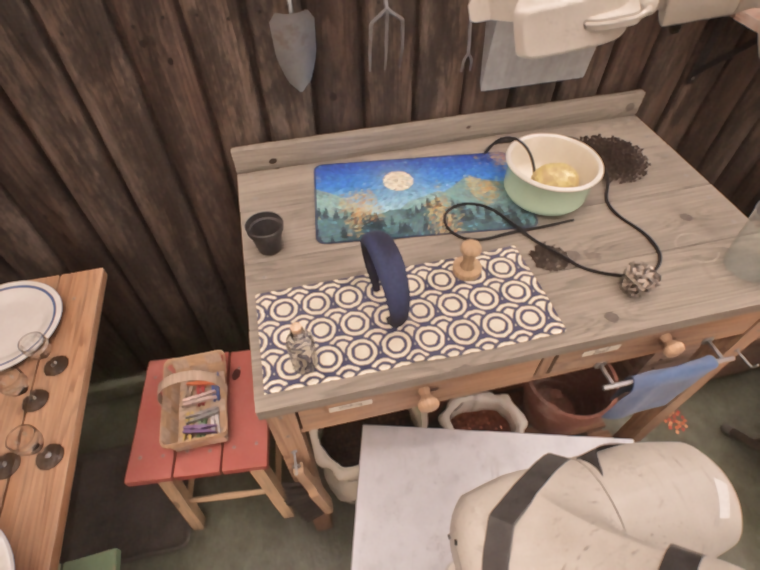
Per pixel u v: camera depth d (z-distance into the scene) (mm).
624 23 309
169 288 1256
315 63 894
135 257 1145
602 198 942
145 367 1532
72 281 904
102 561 867
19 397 751
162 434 953
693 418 1482
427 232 885
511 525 362
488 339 734
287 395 680
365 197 951
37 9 735
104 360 1421
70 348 808
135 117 891
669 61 1065
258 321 763
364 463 788
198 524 1270
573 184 890
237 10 798
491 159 1024
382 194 956
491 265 831
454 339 735
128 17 766
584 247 858
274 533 1292
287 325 757
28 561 605
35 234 1042
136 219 1070
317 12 825
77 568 861
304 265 840
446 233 882
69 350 806
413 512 739
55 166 933
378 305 779
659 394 884
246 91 901
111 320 1301
